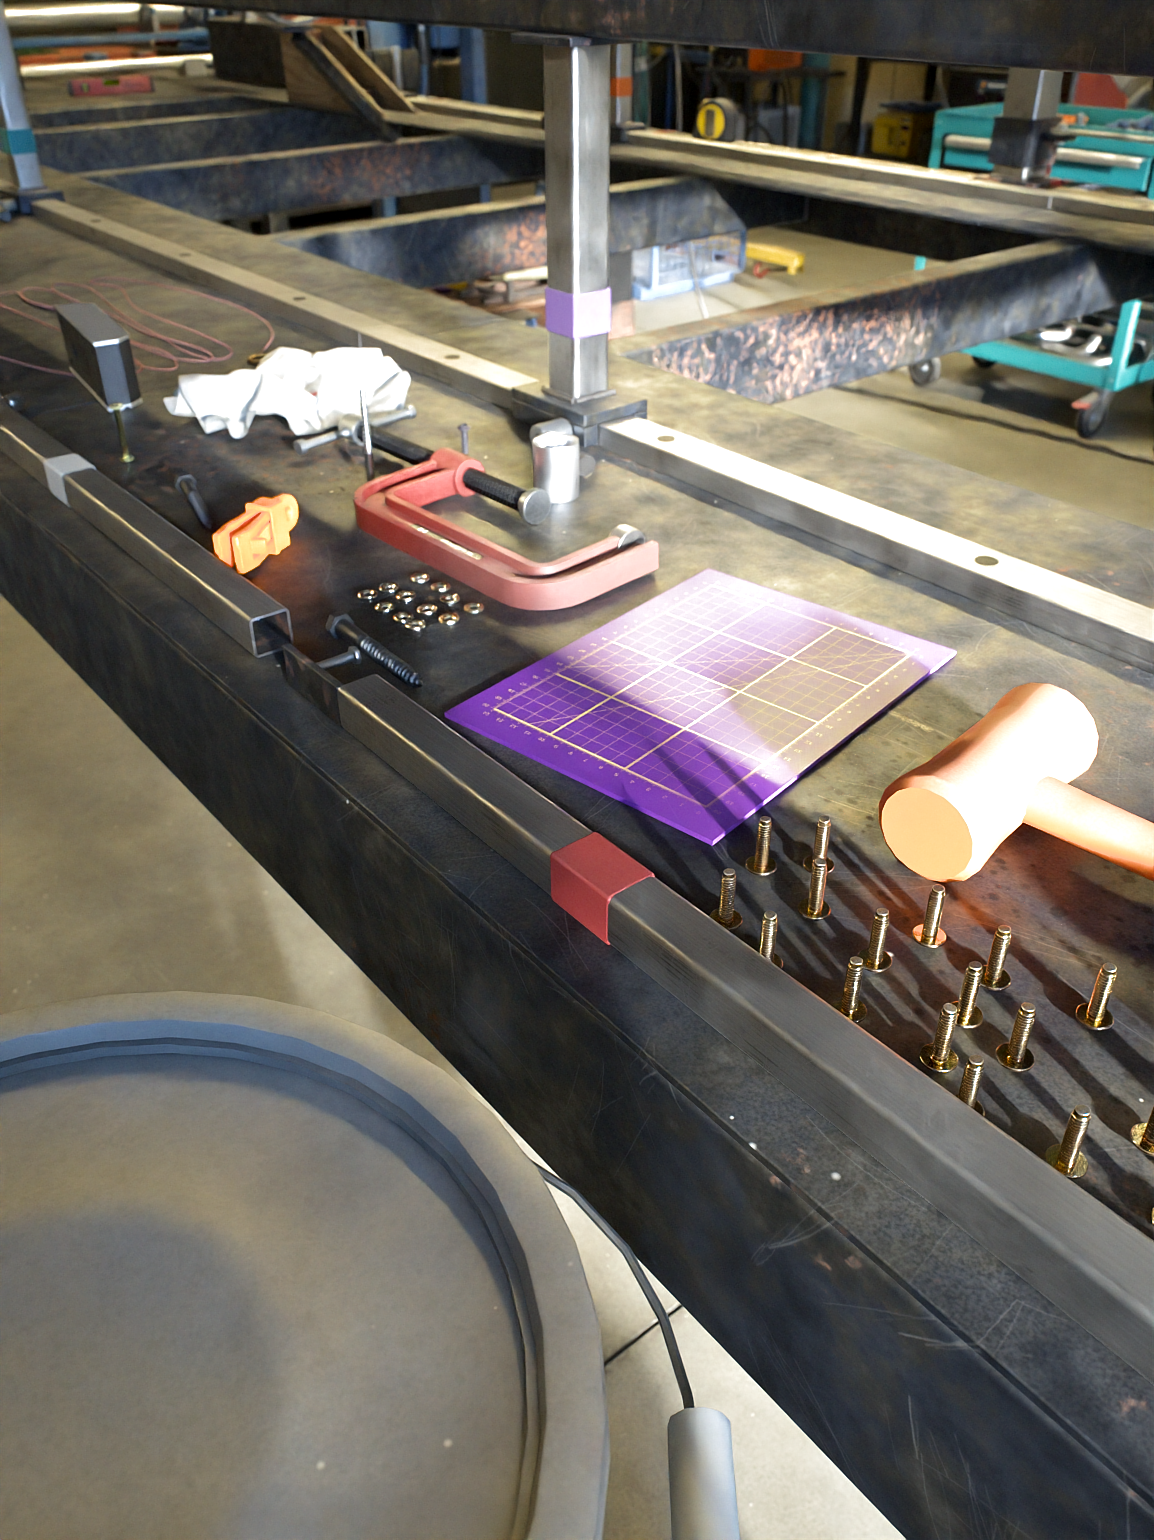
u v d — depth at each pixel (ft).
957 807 1.702
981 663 2.334
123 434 3.238
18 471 3.220
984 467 12.175
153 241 5.364
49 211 6.031
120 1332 1.186
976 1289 1.256
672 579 2.649
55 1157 1.358
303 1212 1.296
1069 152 11.886
